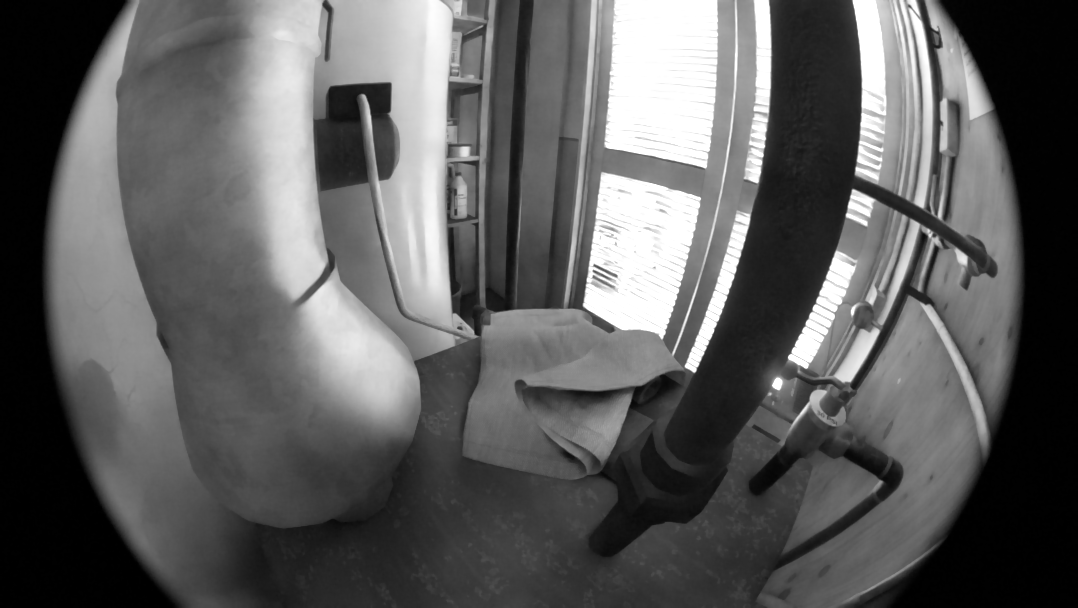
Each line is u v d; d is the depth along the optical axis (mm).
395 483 240
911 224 339
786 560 171
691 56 862
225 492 74
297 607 84
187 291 69
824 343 738
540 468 274
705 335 1821
